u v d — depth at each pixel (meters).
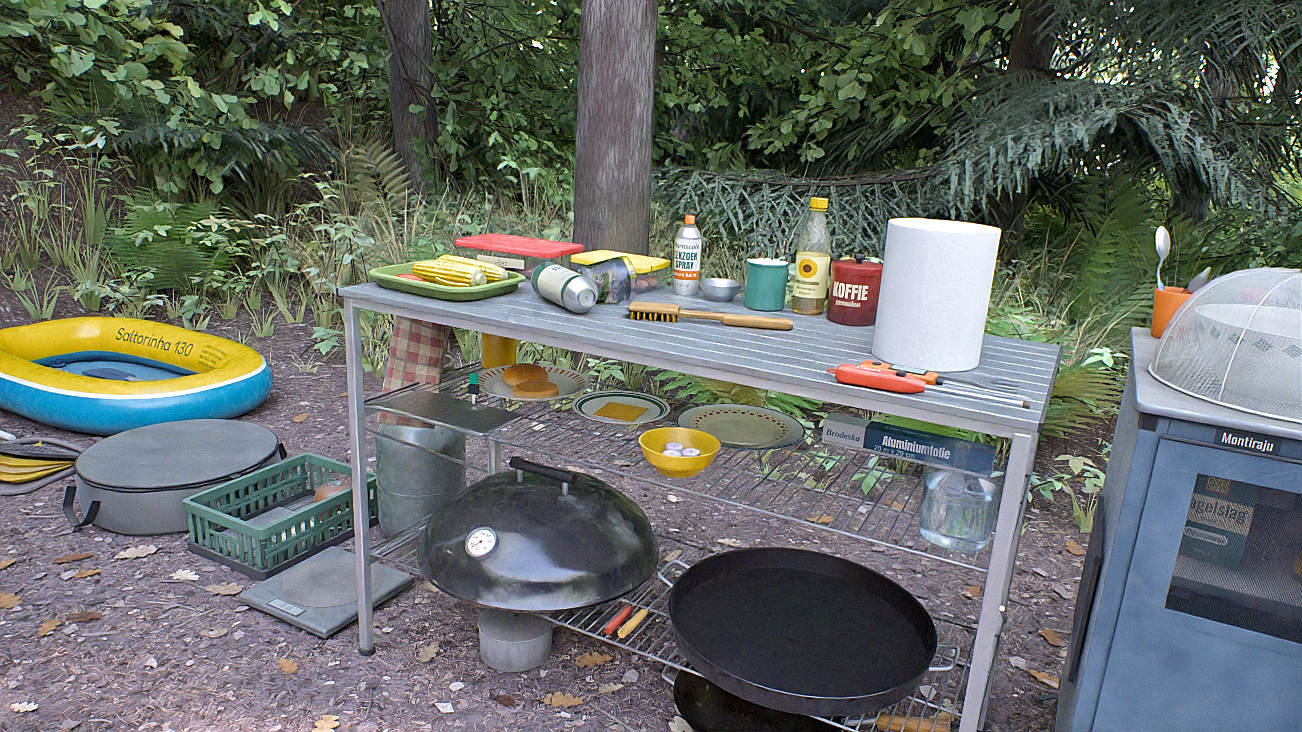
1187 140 3.561
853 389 1.196
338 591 2.018
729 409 1.741
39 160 4.418
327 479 2.496
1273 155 4.266
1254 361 1.102
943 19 7.912
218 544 2.161
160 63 5.483
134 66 4.118
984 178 3.928
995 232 1.258
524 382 1.824
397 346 1.861
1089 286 4.187
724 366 1.282
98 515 2.272
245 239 5.145
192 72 5.294
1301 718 1.124
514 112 6.618
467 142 7.291
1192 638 1.167
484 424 1.632
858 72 6.138
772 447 1.546
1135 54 4.223
